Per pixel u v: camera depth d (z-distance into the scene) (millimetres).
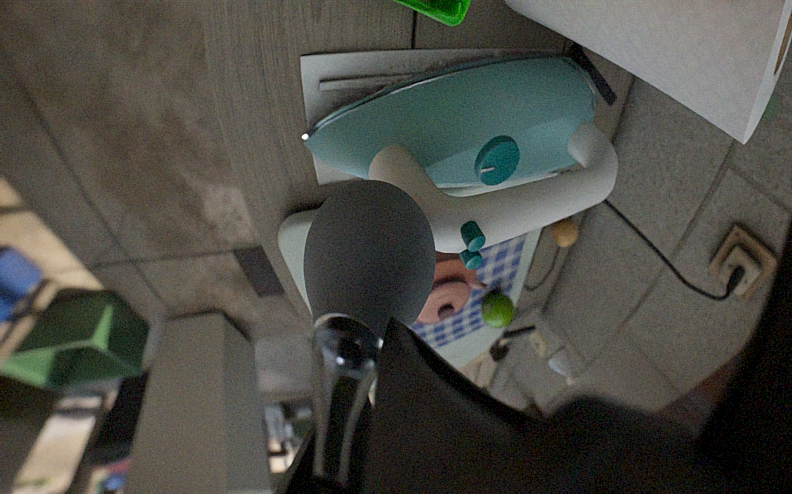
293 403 1449
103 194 333
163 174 534
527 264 475
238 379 693
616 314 529
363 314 69
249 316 968
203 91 596
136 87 394
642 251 475
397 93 225
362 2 199
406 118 207
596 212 567
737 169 330
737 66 96
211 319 765
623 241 512
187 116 571
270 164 198
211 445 347
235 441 440
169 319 607
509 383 1019
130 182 423
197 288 720
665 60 133
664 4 118
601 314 566
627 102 486
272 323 1081
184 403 391
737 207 329
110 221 360
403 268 89
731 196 338
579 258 618
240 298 907
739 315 312
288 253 207
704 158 373
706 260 369
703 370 351
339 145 188
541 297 691
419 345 70
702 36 107
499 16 277
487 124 223
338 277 73
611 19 152
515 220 174
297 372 1339
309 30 182
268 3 154
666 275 432
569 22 192
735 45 94
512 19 287
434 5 195
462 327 456
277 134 194
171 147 544
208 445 339
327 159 183
